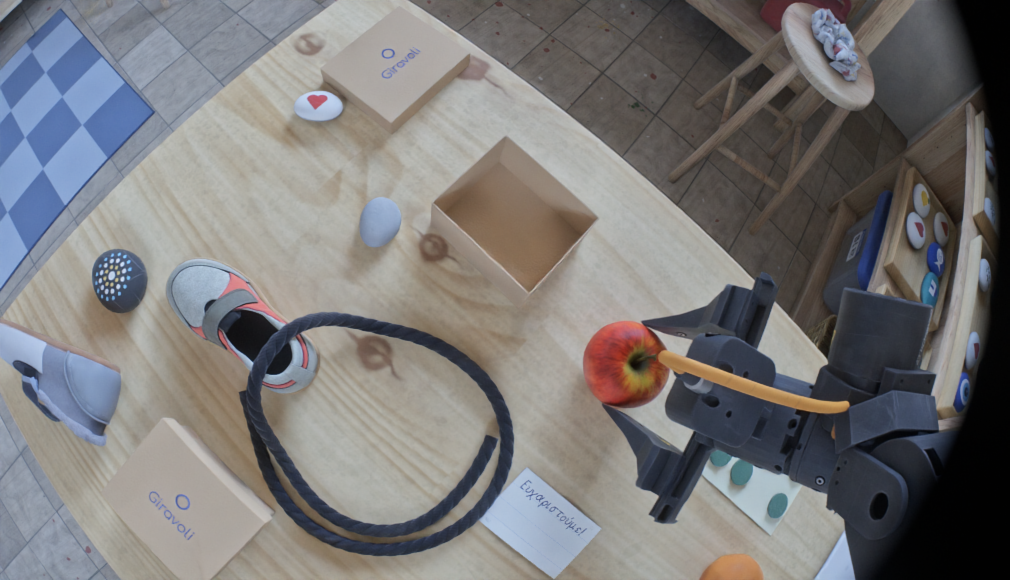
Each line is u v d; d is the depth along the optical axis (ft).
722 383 0.540
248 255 1.389
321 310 1.336
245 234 1.411
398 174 1.474
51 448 1.162
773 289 0.910
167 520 0.985
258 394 1.109
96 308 1.327
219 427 1.219
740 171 4.416
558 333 1.310
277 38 4.957
